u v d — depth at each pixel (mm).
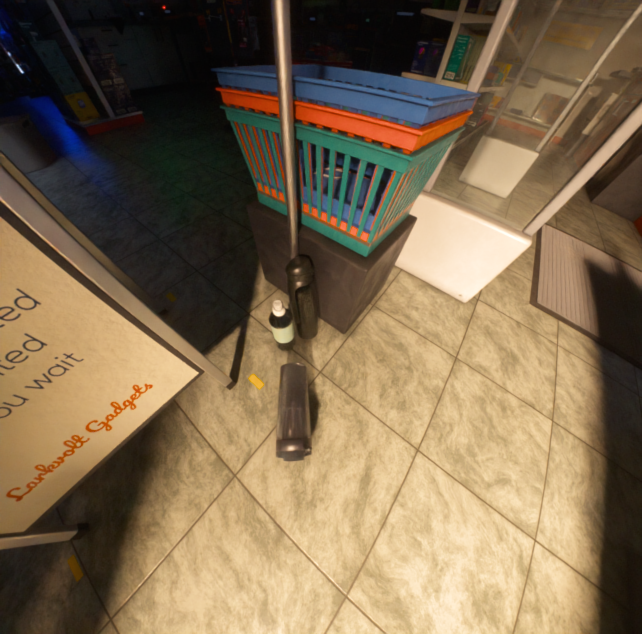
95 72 1561
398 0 2729
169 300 698
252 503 413
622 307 794
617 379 604
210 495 416
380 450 480
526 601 327
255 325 659
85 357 264
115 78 1683
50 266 204
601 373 615
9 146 1150
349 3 3078
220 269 793
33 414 237
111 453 345
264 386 553
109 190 1136
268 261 649
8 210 165
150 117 2165
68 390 261
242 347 614
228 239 900
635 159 1173
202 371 441
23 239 180
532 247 1008
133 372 325
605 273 926
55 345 233
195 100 2762
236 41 1349
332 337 648
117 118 1860
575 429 514
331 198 364
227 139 1699
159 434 474
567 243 1052
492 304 762
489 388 576
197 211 1022
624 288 872
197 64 2609
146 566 343
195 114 2236
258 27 2571
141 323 306
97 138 1732
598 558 357
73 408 273
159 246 857
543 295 798
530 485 442
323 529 395
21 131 1158
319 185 358
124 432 351
